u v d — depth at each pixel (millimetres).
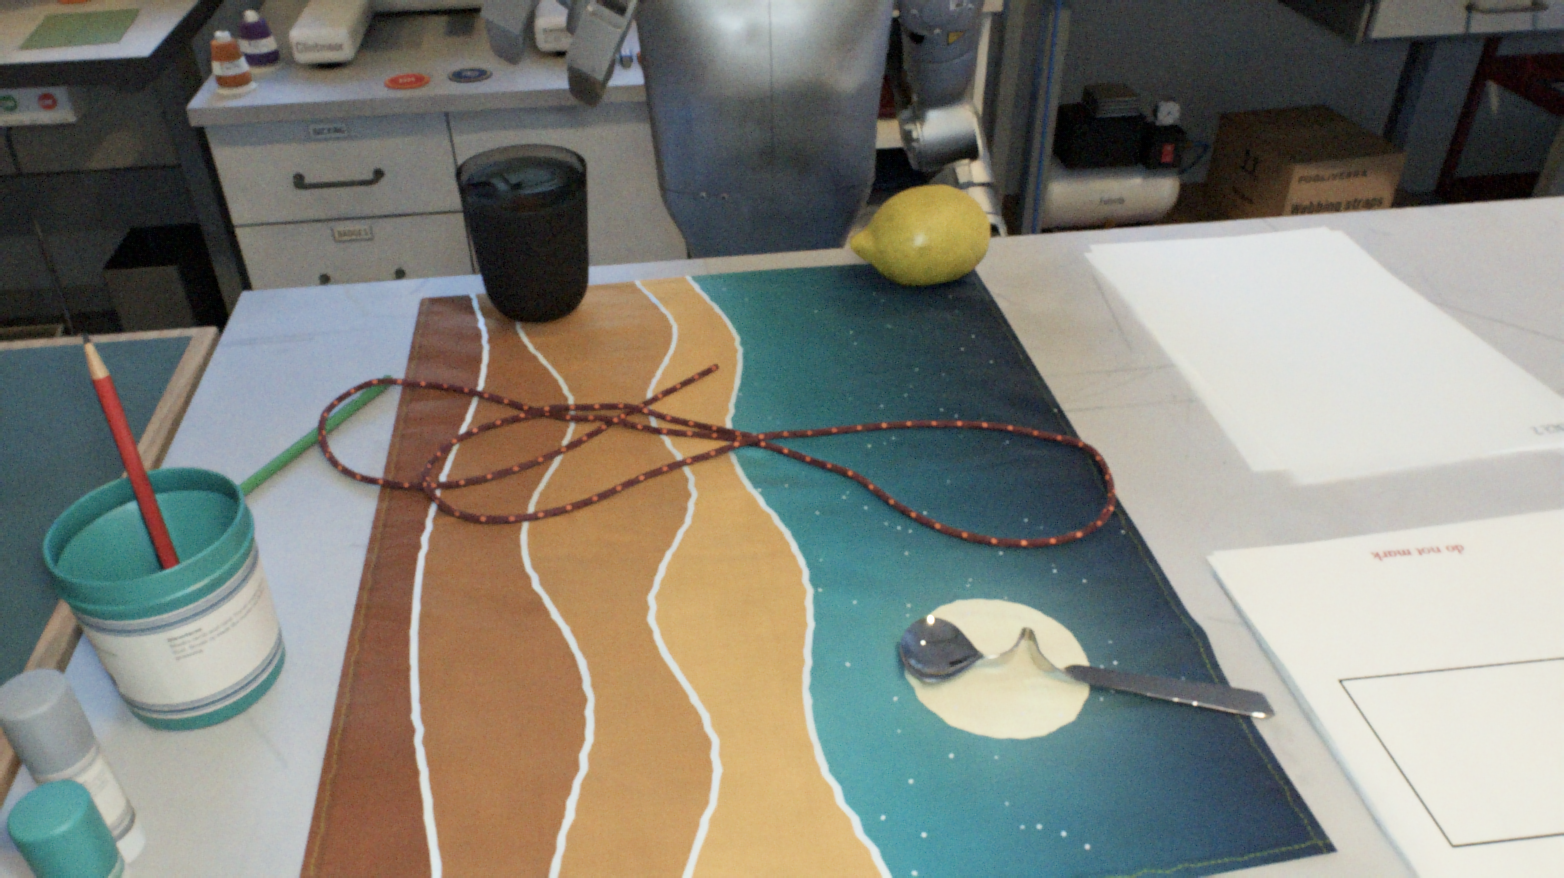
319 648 575
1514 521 629
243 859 479
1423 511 657
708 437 712
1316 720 530
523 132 1944
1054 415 734
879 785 506
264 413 743
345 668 563
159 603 484
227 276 2306
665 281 882
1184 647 567
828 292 866
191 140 2145
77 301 2701
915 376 772
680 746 524
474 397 754
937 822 490
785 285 875
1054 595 601
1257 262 898
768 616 590
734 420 731
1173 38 2726
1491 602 576
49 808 386
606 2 711
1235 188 2627
